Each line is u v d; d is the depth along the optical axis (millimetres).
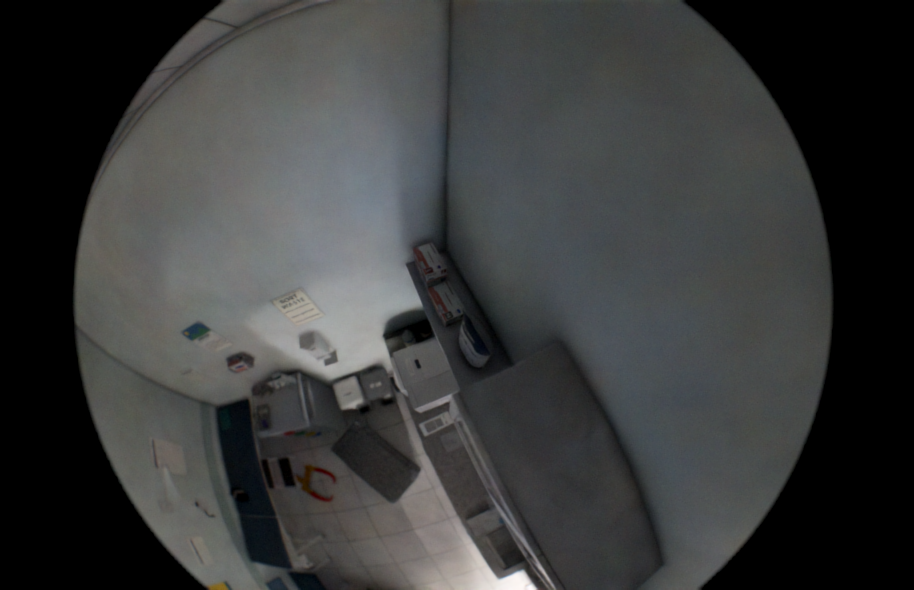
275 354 1273
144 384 493
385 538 1419
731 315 132
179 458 550
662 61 70
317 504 1535
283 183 560
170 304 517
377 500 1679
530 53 230
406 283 1319
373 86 444
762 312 82
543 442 402
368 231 909
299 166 547
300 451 1863
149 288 373
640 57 92
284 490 1538
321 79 353
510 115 380
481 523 1022
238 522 713
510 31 218
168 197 273
